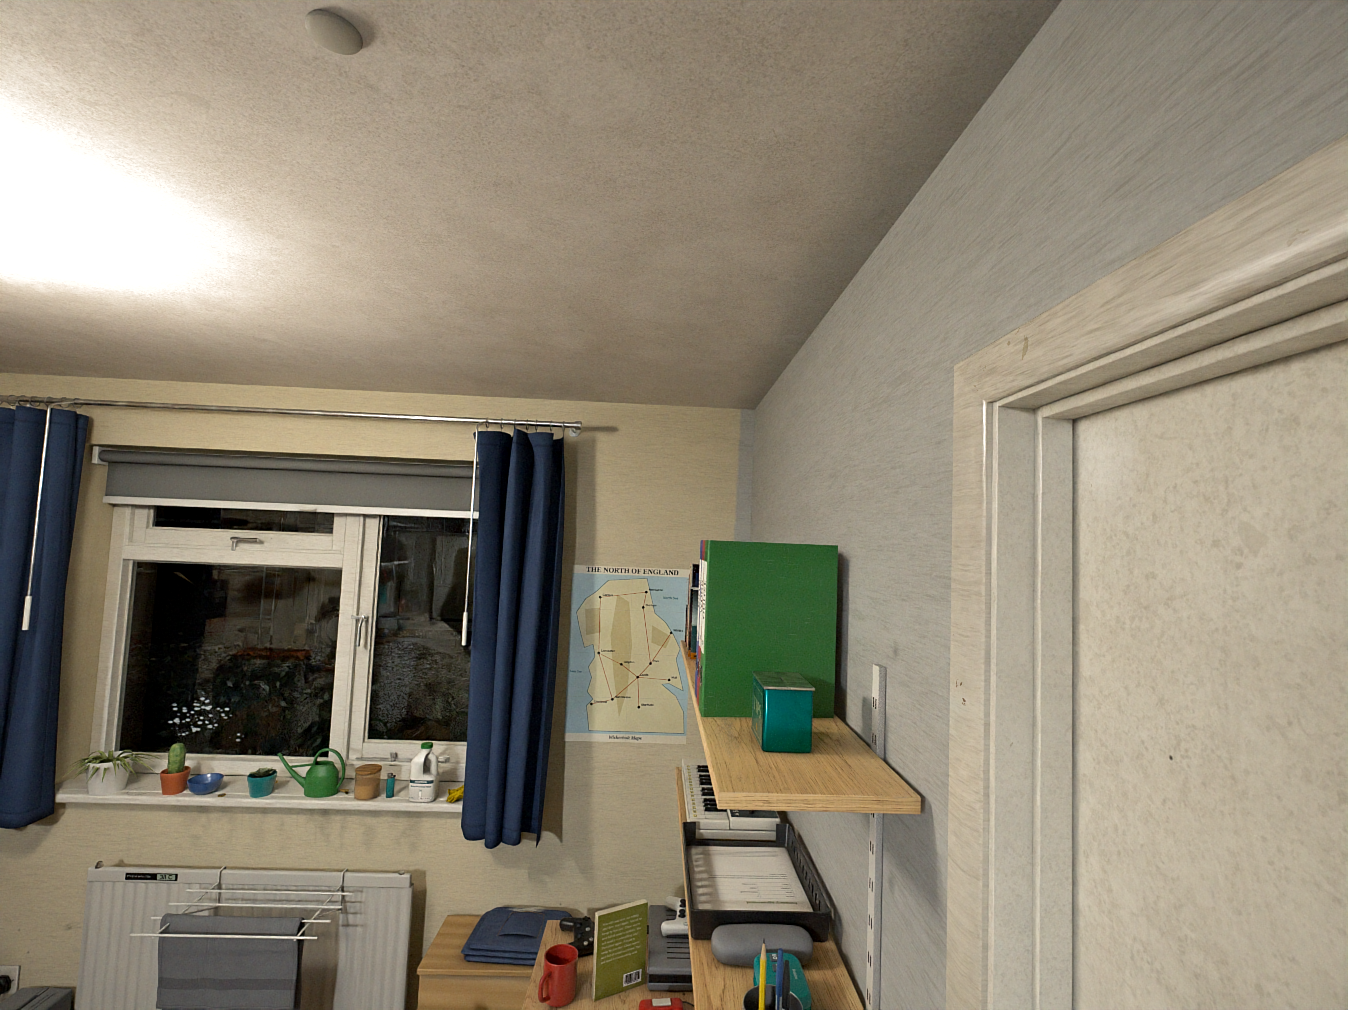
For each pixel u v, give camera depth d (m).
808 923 1.014
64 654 2.104
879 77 0.639
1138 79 0.448
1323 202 0.304
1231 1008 0.422
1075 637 0.594
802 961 0.948
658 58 0.626
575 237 1.005
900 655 0.831
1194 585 0.466
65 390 2.140
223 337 1.623
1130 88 0.456
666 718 2.147
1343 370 0.370
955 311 0.716
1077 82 0.516
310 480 2.222
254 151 0.809
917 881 0.750
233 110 0.731
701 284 1.168
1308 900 0.377
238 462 2.178
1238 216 0.349
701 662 1.054
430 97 0.695
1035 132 0.573
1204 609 0.456
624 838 2.117
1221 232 0.359
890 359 0.915
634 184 0.849
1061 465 0.604
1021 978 0.584
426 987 1.800
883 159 0.772
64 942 2.030
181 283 1.267
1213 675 0.447
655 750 2.140
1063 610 0.596
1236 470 0.436
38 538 2.002
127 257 1.152
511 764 1.952
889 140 0.736
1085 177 0.501
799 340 1.462
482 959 1.822
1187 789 0.464
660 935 1.653
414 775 2.068
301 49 0.633
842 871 1.032
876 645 0.921
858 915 0.948
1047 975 0.574
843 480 1.121
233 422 2.155
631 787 2.129
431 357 1.730
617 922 1.520
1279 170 0.341
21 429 1.932
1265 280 0.339
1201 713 0.455
